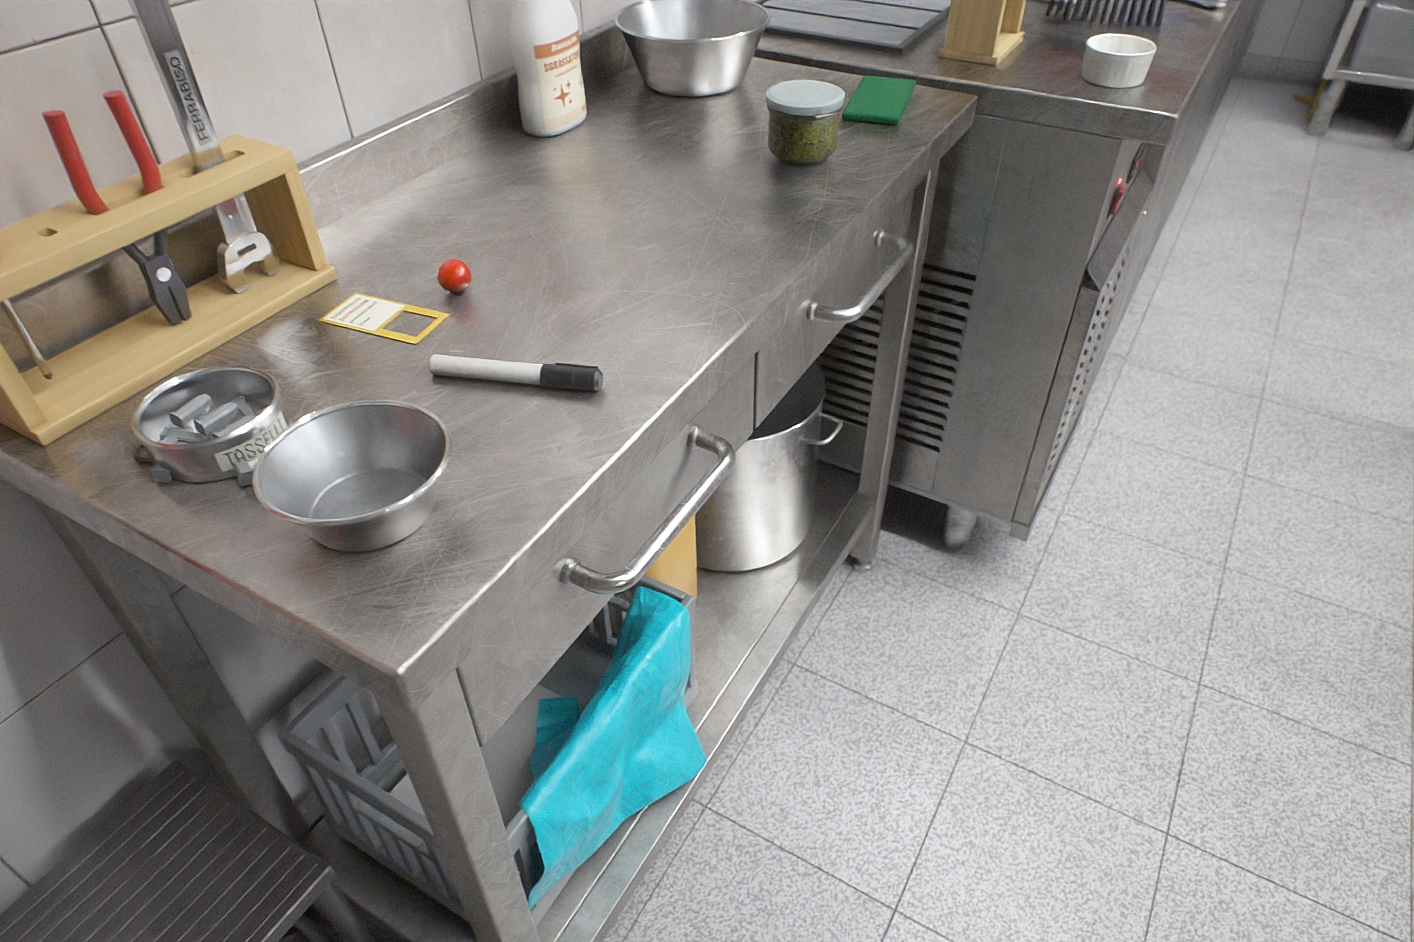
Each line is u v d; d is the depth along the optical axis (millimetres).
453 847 727
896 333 1387
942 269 1843
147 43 682
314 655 565
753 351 809
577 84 1094
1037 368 1413
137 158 699
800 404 1521
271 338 774
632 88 1219
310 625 542
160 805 931
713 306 804
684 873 1314
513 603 595
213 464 628
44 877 880
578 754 991
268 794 1072
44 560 818
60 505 659
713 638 1380
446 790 658
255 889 868
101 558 793
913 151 1052
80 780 924
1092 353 1592
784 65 1281
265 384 683
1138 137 1156
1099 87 1198
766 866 1320
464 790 680
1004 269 1347
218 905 857
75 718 896
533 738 1204
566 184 997
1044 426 1471
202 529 603
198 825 915
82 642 876
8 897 898
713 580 1467
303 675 1152
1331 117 3231
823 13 1450
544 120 1079
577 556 722
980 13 1237
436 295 824
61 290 733
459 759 659
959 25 1259
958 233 1352
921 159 1059
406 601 554
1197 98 1791
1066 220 1261
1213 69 1954
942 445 1592
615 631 1377
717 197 968
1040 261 1313
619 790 1077
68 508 653
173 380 671
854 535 1548
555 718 1223
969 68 1261
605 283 837
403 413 625
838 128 1106
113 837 909
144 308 795
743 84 1226
